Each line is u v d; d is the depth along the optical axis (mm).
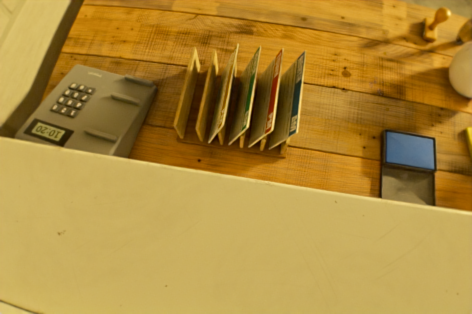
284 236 227
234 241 226
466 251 222
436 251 223
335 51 595
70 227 228
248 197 236
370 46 600
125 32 608
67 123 482
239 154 529
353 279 217
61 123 481
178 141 531
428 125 548
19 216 230
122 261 221
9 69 523
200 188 238
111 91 530
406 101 563
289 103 475
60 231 227
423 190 507
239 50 594
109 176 241
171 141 536
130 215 231
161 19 618
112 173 241
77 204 234
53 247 223
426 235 227
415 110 557
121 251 223
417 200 501
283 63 585
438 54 598
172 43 599
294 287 216
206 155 528
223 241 226
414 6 637
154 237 226
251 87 453
